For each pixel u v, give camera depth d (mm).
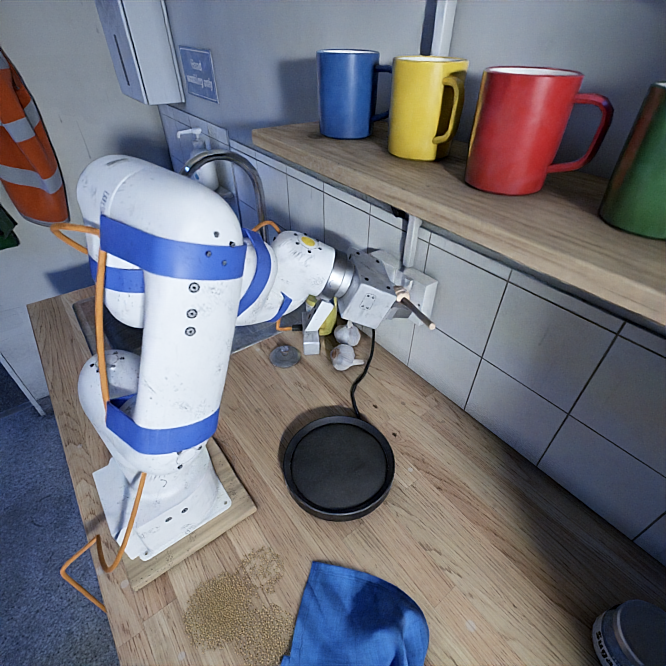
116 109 1405
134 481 480
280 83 808
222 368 344
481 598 496
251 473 626
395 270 689
